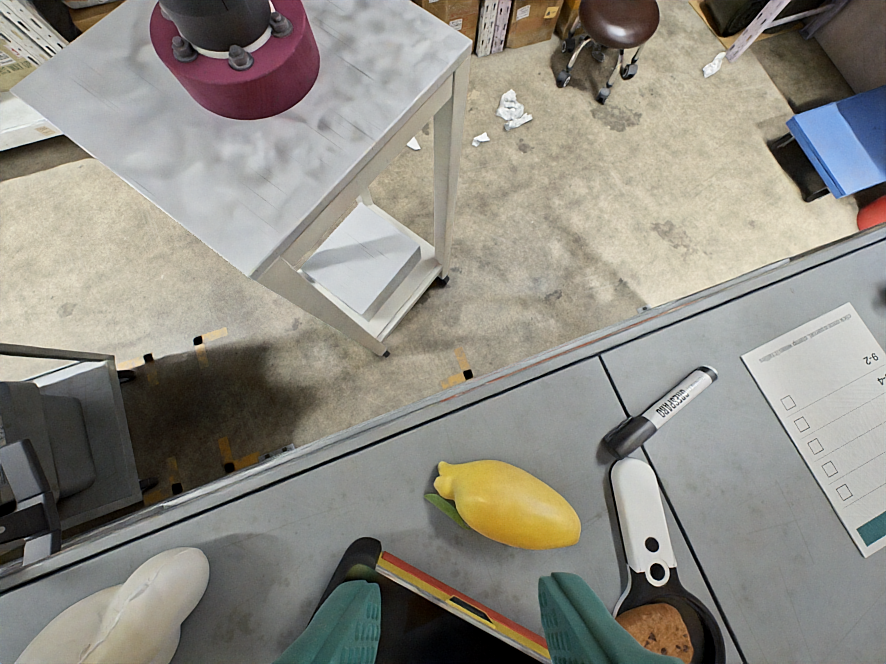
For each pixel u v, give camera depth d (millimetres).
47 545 319
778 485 296
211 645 255
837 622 275
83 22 975
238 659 254
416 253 967
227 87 326
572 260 1307
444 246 917
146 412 1130
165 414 1131
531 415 300
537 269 1294
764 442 303
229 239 337
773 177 1423
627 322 688
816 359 319
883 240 355
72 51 375
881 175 1289
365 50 392
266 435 1131
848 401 312
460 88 449
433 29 402
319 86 379
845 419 308
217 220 341
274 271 361
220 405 1144
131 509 1069
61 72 369
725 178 1413
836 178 1278
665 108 1474
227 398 1150
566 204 1357
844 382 315
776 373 315
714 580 278
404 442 290
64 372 996
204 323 1200
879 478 299
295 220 344
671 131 1451
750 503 292
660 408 290
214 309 1211
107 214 1269
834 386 314
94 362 991
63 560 262
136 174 348
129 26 385
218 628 257
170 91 370
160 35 330
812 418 307
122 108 363
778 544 286
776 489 295
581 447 296
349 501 279
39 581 259
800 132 1319
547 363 310
